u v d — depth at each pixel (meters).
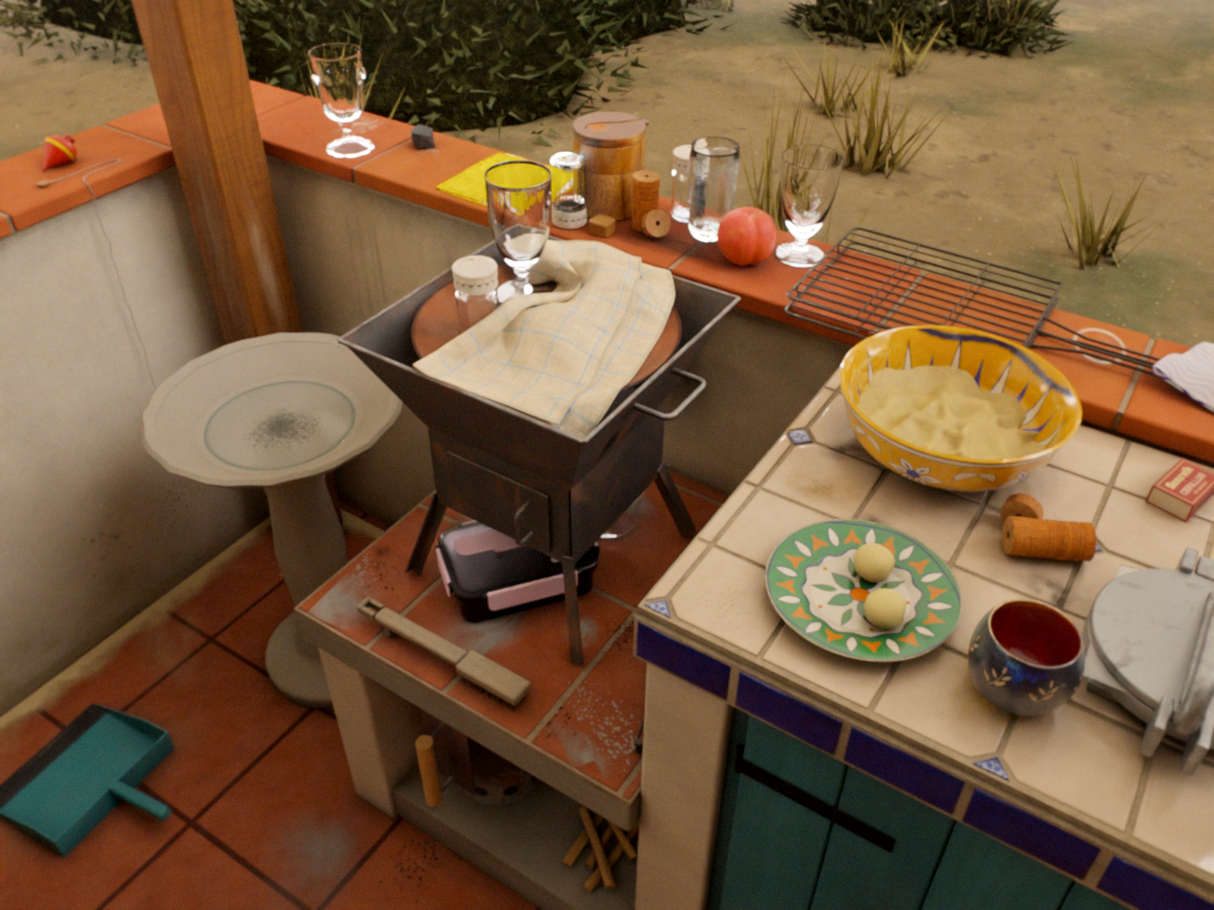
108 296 1.806
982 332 1.231
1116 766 0.876
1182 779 0.867
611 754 1.289
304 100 1.971
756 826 1.136
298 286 2.038
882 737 0.910
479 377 1.218
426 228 1.742
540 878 1.602
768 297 1.415
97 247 1.755
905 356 1.250
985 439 1.170
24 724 1.911
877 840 1.024
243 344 1.780
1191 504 1.099
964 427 1.174
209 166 1.707
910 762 0.905
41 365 1.744
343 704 1.616
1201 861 0.810
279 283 1.912
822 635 0.965
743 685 0.977
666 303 1.335
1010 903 0.966
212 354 1.752
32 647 1.932
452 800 1.706
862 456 1.196
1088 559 1.047
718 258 1.499
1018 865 0.931
